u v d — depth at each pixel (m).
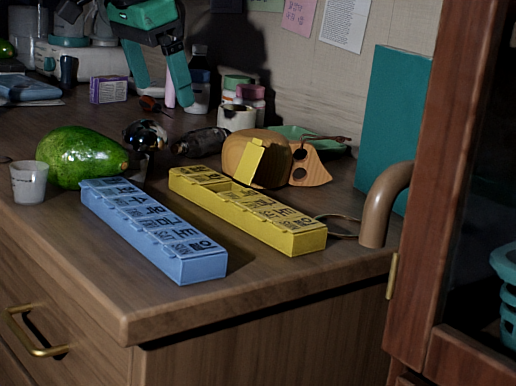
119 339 0.548
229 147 0.876
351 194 0.903
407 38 0.986
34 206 0.743
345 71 1.088
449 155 0.510
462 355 0.522
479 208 0.586
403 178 0.589
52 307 0.737
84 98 1.292
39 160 0.773
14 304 0.834
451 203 0.514
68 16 0.826
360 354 0.782
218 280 0.619
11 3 2.178
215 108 1.333
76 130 0.774
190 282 0.604
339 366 0.764
